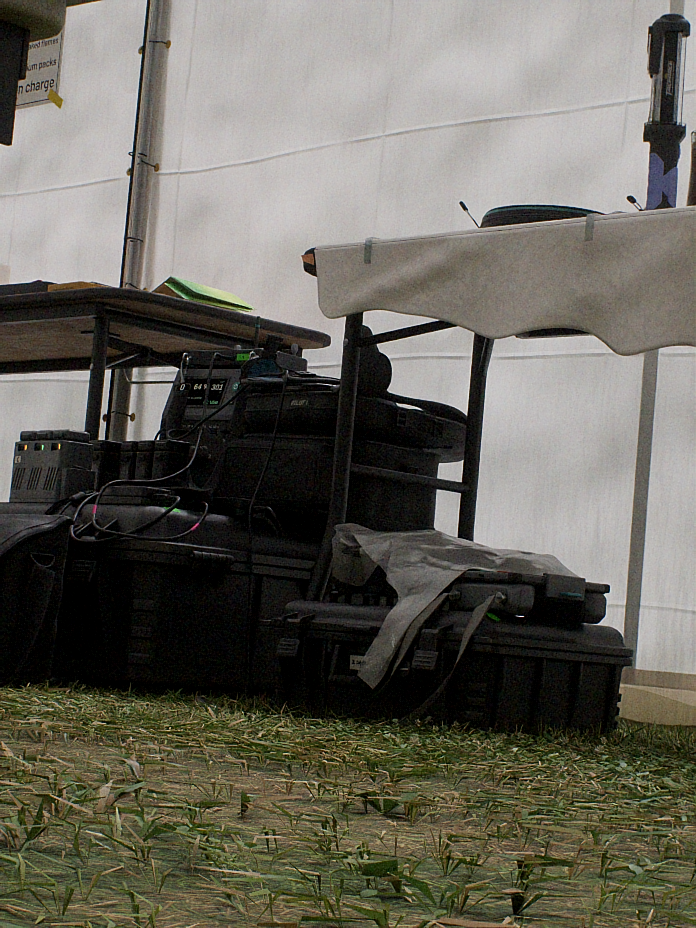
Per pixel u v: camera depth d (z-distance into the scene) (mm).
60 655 3351
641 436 3714
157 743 1919
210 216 4626
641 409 3721
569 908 1033
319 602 3118
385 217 4241
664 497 3665
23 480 3559
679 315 2759
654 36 3087
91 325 4233
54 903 889
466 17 4148
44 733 2020
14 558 3124
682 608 3610
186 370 3797
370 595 3098
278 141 4497
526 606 2883
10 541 3116
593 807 1639
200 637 3301
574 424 3827
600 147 3862
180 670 3275
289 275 4422
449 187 4125
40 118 5131
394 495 3466
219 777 1721
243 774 1811
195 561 3254
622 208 3809
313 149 4420
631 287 2805
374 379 3434
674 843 1335
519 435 3918
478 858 1153
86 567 3261
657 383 3705
